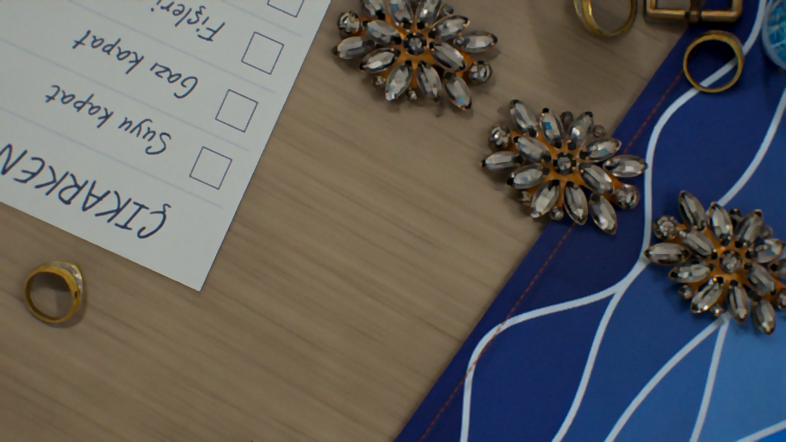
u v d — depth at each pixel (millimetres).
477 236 571
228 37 573
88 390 570
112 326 571
